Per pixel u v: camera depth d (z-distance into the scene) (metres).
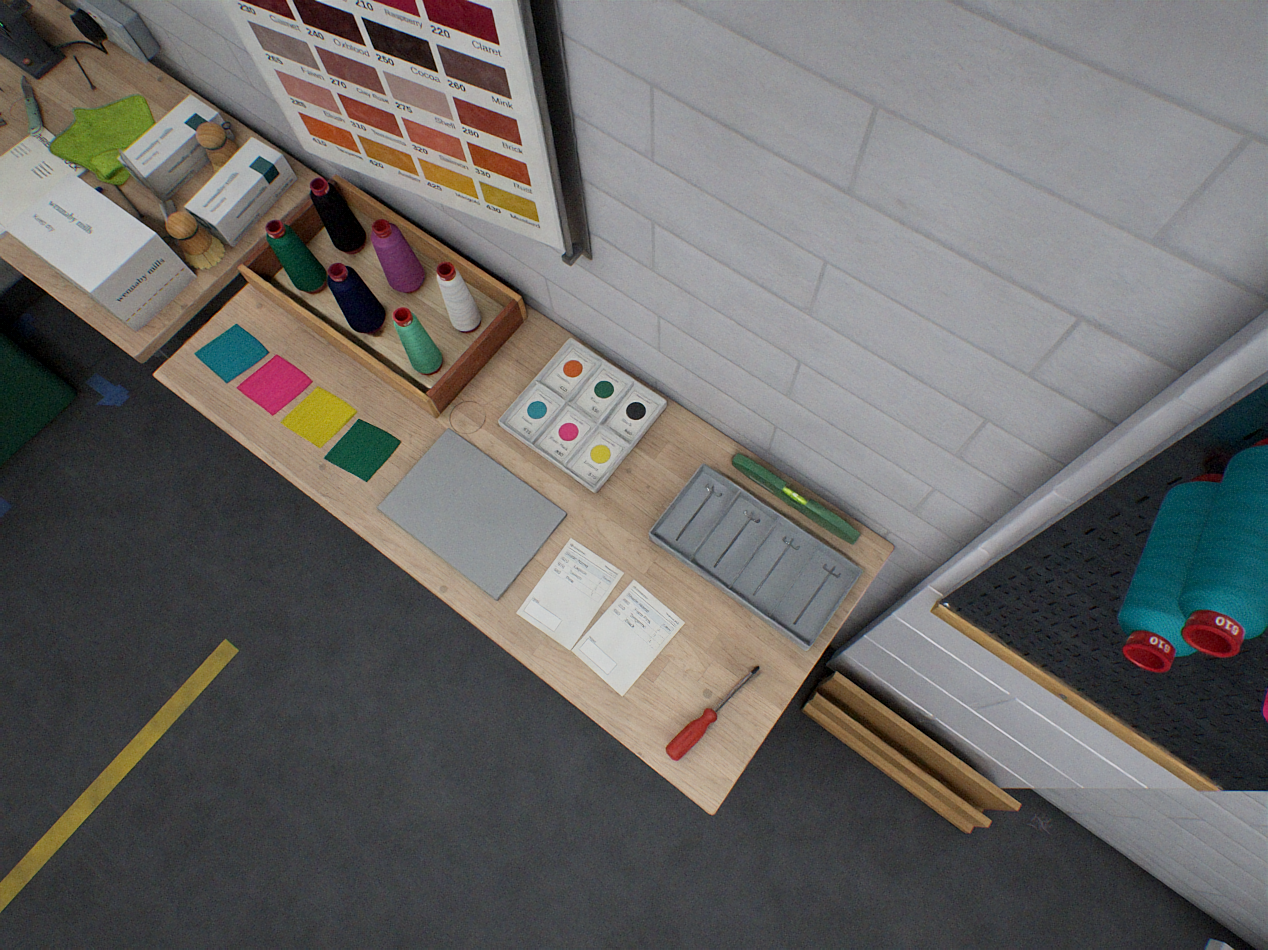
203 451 2.450
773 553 1.396
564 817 2.074
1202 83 0.540
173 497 2.406
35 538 2.385
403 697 2.188
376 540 1.441
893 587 1.562
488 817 2.082
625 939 1.982
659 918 1.992
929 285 0.839
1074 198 0.661
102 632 2.286
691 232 1.033
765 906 1.990
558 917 2.003
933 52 0.635
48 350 2.585
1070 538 0.914
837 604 1.350
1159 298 0.685
